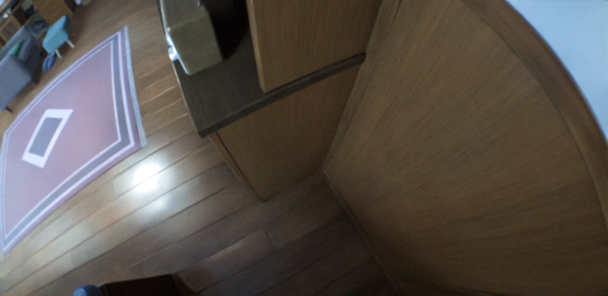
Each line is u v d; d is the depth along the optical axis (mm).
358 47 417
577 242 136
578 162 130
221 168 1176
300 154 783
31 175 1086
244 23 473
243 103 386
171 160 1185
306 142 716
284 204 1112
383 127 525
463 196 364
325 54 386
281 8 254
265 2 235
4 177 1045
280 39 302
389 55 389
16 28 1347
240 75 410
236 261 999
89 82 1429
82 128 1256
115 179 1128
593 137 100
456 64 268
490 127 257
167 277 901
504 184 263
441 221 458
